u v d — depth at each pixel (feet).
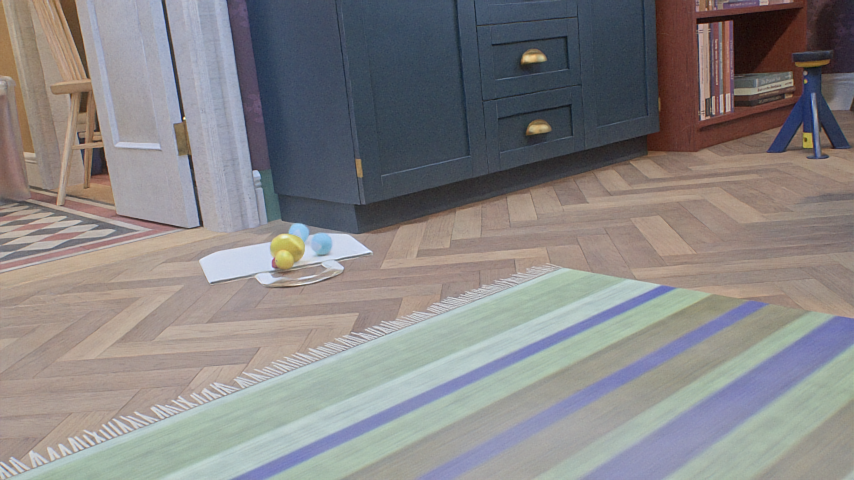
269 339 4.400
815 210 5.934
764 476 2.583
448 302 4.694
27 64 11.351
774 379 3.253
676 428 2.945
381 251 6.074
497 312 4.397
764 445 2.767
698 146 9.070
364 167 6.483
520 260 5.432
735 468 2.645
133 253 6.858
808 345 3.545
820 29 11.373
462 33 6.998
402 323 4.431
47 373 4.237
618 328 3.979
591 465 2.756
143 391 3.859
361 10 6.297
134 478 2.997
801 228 5.491
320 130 6.763
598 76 8.294
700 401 3.133
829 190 6.523
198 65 7.029
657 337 3.813
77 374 4.176
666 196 6.939
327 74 6.504
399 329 4.342
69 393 3.936
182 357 4.263
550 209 6.908
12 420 3.682
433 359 3.833
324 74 6.535
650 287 4.544
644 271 4.905
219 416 3.454
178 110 7.413
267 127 7.409
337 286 5.274
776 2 10.059
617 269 5.003
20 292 5.985
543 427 3.057
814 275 4.507
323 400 3.504
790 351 3.502
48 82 11.505
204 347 4.381
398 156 6.728
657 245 5.446
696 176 7.676
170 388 3.861
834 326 3.723
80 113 12.765
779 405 3.035
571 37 7.919
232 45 7.130
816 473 2.569
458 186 7.392
